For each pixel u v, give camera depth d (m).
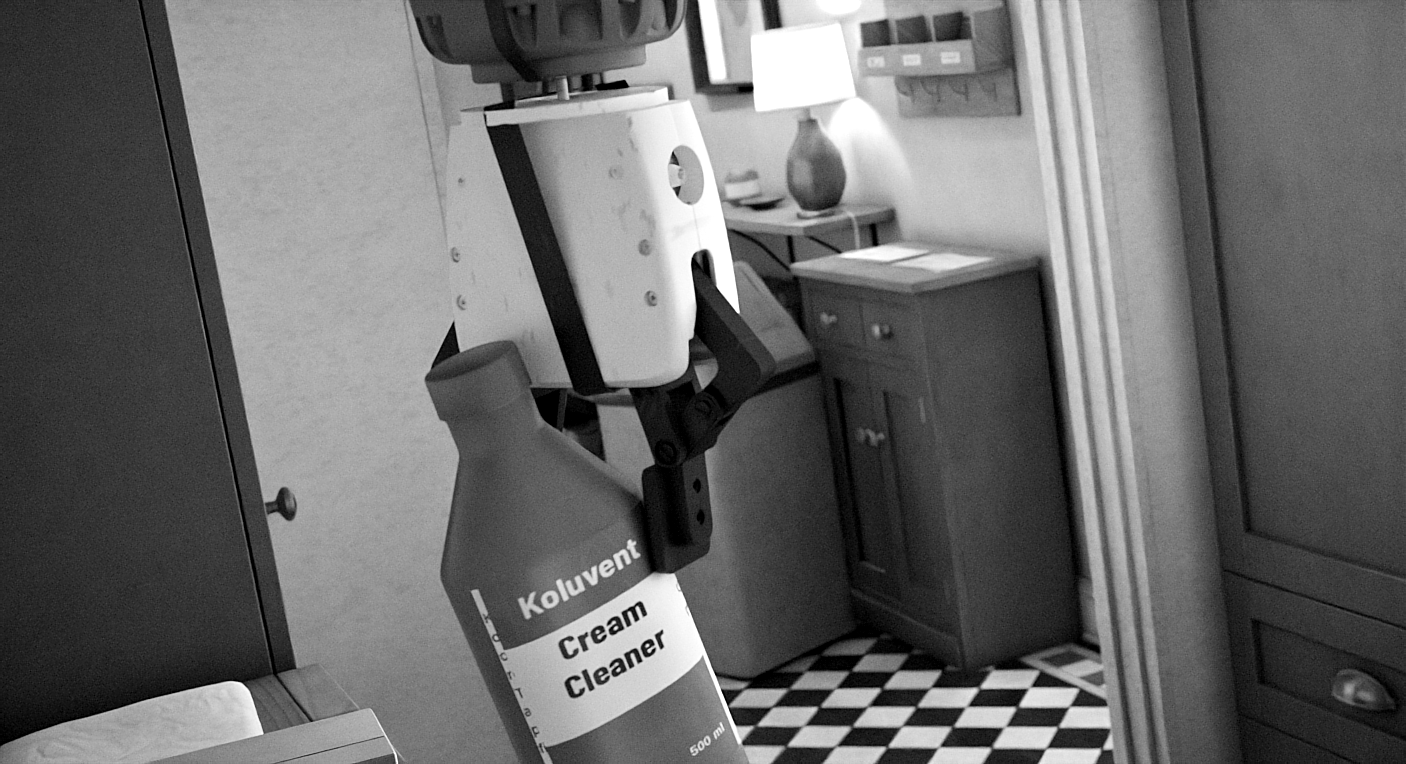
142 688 1.805
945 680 4.243
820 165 4.789
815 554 4.518
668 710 0.761
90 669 1.786
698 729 0.769
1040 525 4.291
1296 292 2.579
